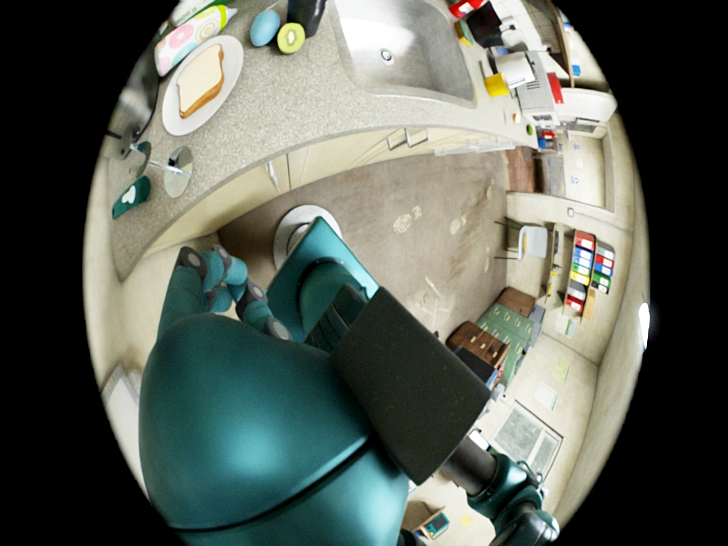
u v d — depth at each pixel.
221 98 0.167
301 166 0.536
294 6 0.119
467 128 0.428
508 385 1.687
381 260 1.424
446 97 0.365
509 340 1.763
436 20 0.326
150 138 0.099
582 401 0.669
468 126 0.419
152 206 0.145
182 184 0.176
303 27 0.171
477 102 0.422
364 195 1.258
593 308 0.912
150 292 0.236
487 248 2.106
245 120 0.212
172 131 0.126
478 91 0.416
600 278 0.702
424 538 0.707
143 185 0.108
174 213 0.180
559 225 1.392
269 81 0.209
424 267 1.635
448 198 1.608
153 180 0.134
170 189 0.162
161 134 0.117
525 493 0.075
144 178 0.107
